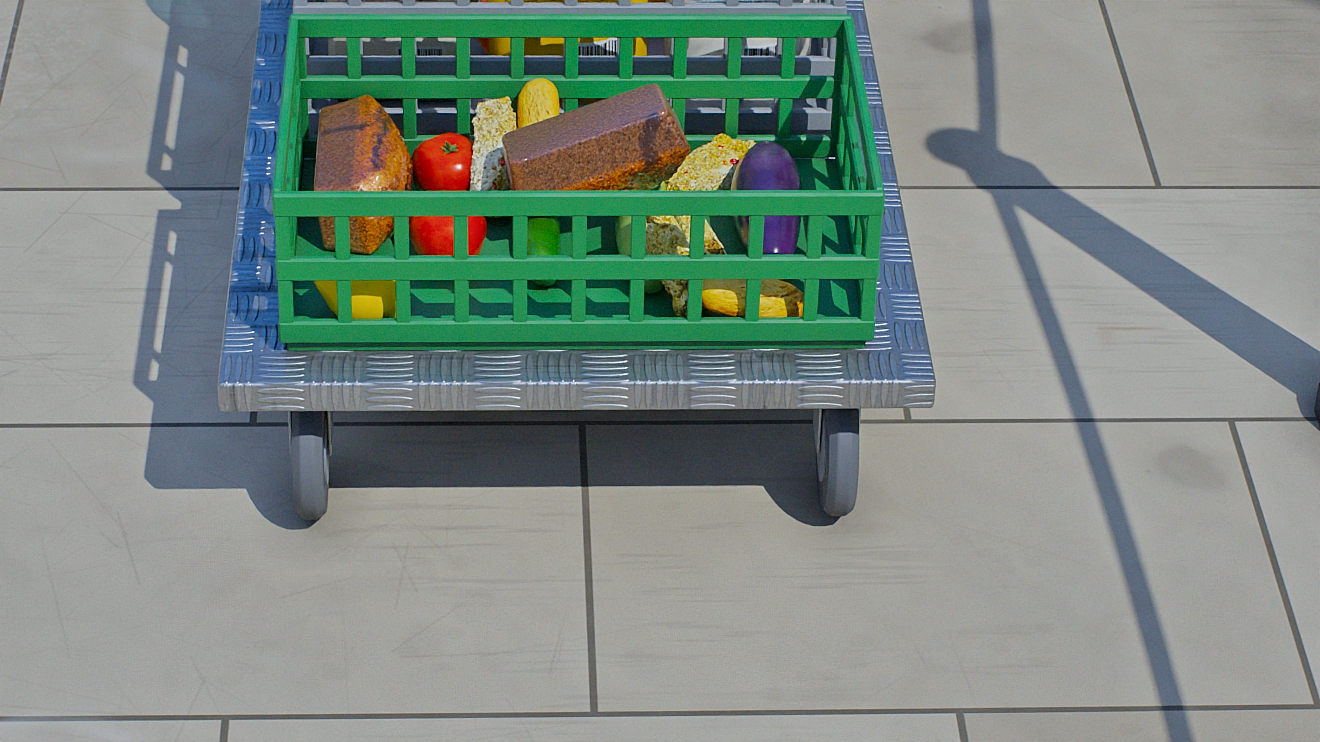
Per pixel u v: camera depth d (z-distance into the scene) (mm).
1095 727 2701
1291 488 2971
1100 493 2958
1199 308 3202
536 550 2871
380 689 2717
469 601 2813
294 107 2895
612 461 2978
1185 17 3670
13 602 2796
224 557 2852
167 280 3196
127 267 3213
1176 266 3261
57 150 3384
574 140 2826
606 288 2845
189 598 2806
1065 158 3421
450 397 2755
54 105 3456
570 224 2926
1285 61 3597
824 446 2866
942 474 2975
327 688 2717
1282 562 2884
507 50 3069
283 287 2733
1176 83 3552
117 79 3502
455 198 2688
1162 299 3213
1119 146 3443
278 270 2722
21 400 3031
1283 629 2809
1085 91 3533
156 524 2887
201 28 3595
